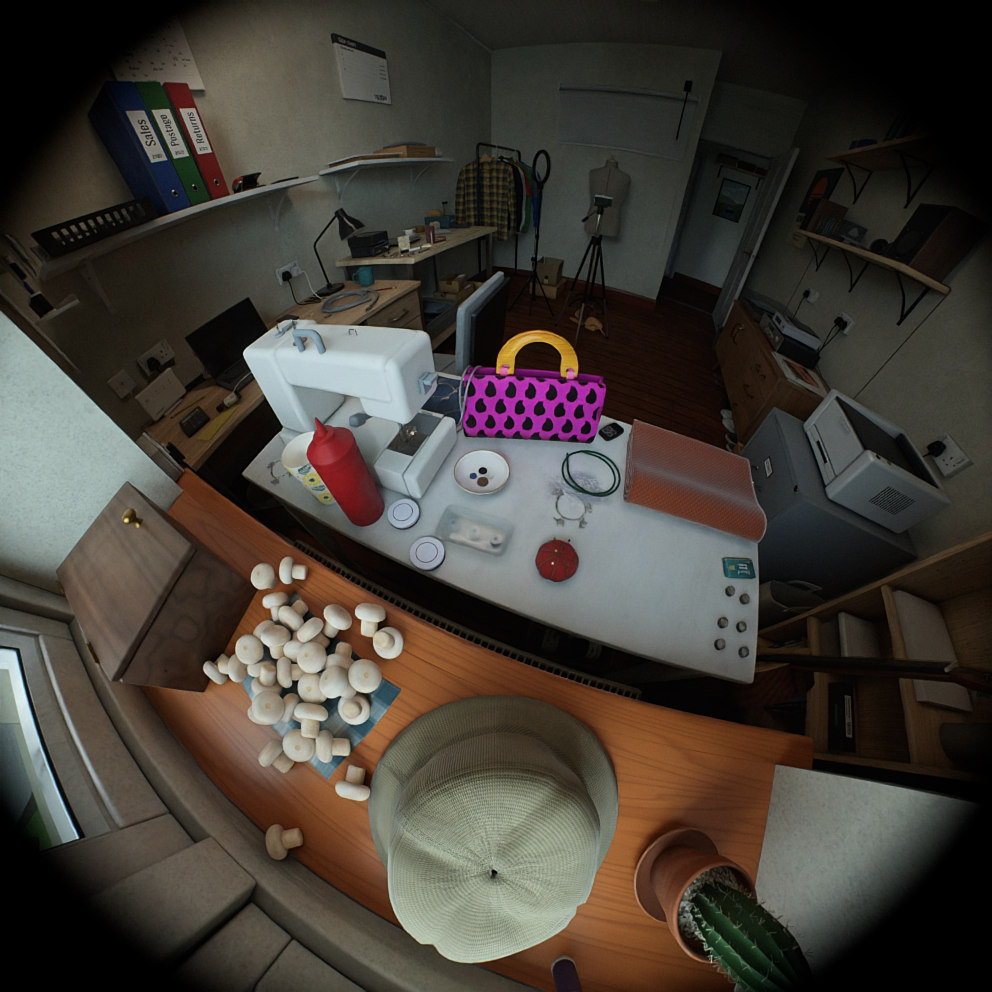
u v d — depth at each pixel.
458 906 0.112
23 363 0.163
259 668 0.275
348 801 0.227
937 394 0.510
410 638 0.343
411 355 0.413
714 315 2.988
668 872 0.154
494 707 0.291
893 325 0.684
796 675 0.476
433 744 0.255
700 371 2.253
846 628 0.593
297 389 0.514
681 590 0.492
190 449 0.723
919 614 0.400
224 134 0.577
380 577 1.280
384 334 0.422
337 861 0.185
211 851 0.133
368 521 0.558
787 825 0.163
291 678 0.279
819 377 1.164
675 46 0.951
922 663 0.229
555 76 1.384
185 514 0.433
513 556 0.537
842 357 1.015
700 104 1.197
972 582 0.320
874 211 0.699
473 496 0.607
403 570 1.302
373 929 0.137
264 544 0.406
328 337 0.432
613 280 2.881
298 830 0.193
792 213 1.419
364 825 0.213
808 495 0.657
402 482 0.565
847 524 0.607
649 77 1.181
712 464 0.610
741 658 0.410
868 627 0.580
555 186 2.260
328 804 0.222
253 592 0.356
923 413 0.563
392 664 0.324
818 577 0.815
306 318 1.193
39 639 0.178
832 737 0.493
